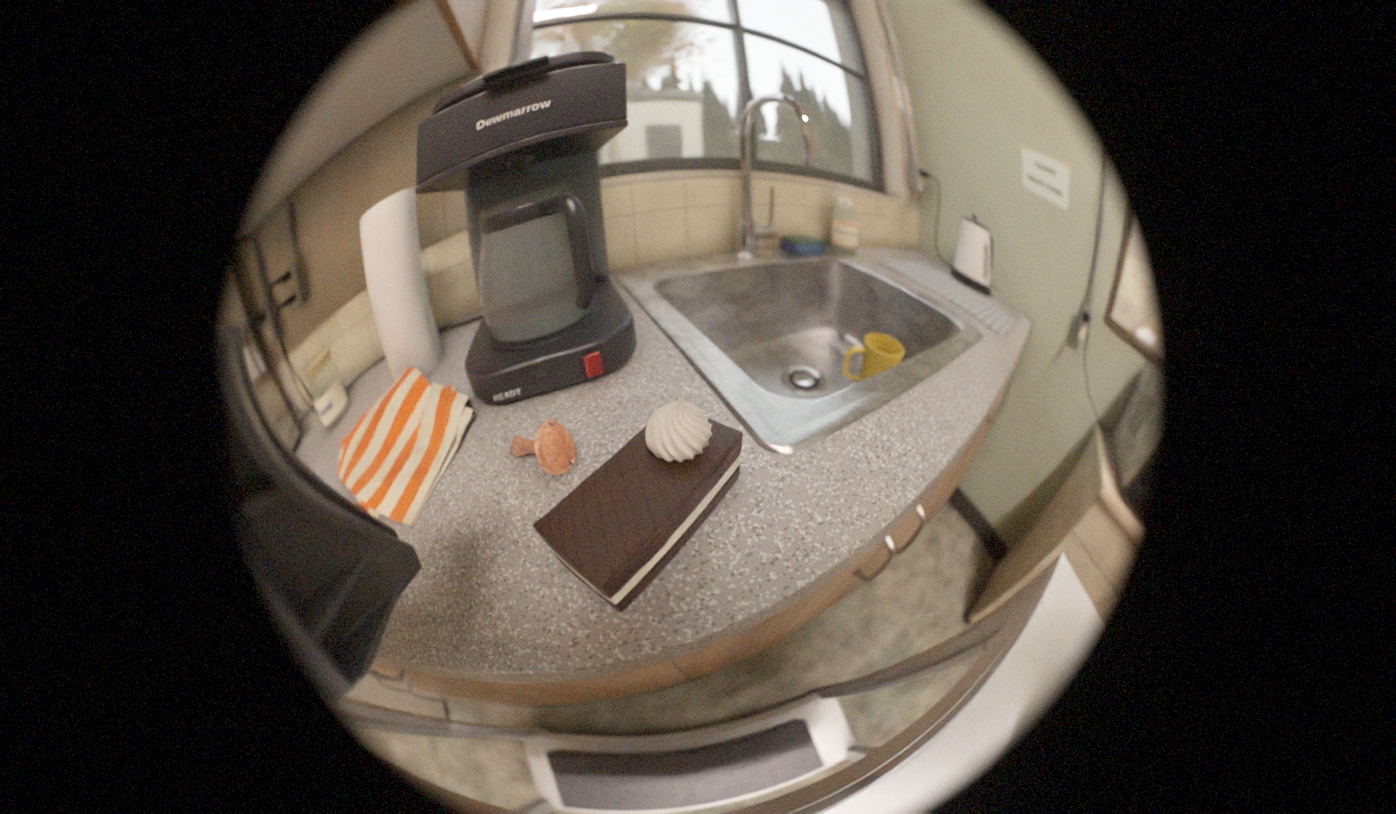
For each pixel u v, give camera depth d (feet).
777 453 0.785
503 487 0.715
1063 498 1.077
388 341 0.970
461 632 0.370
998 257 2.004
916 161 2.501
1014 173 1.133
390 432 0.795
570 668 0.372
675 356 1.162
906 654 1.893
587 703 1.900
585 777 0.720
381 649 0.206
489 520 0.629
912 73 1.506
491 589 0.483
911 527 2.003
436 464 0.738
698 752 1.084
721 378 1.024
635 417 0.918
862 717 1.381
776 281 2.159
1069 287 0.987
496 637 0.390
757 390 0.975
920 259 2.747
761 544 0.594
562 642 0.417
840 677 1.974
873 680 0.985
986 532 2.634
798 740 1.055
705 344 1.202
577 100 0.577
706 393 0.989
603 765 0.883
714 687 2.163
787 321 2.348
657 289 1.820
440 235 1.408
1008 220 1.597
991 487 2.675
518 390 0.958
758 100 1.325
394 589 0.187
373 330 1.364
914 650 1.887
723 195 2.074
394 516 0.553
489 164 0.657
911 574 2.805
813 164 1.275
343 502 0.168
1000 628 0.334
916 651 1.861
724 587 0.525
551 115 0.577
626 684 1.255
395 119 0.631
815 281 2.291
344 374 1.292
